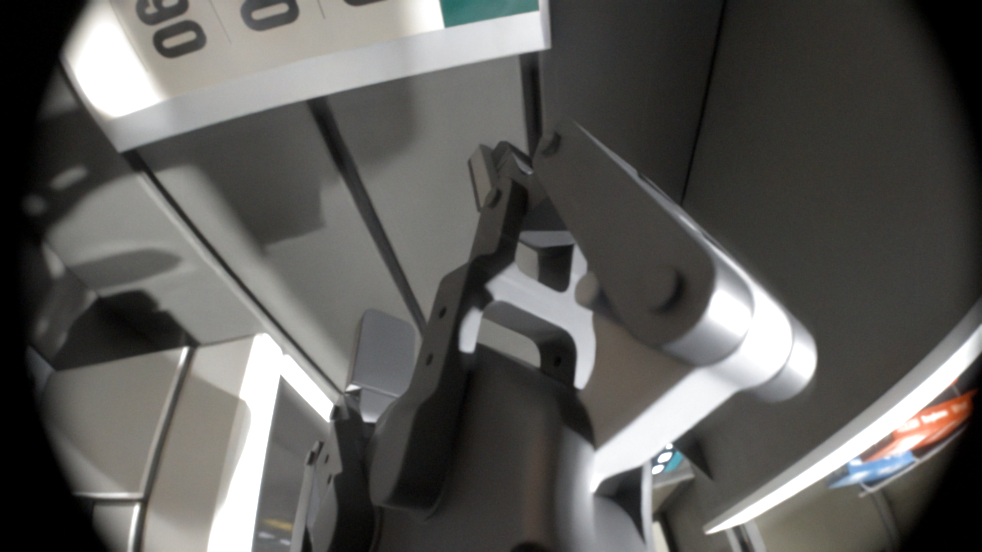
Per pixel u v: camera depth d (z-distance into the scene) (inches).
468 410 2.69
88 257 8.77
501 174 4.49
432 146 8.53
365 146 8.26
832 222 6.06
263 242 9.51
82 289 9.35
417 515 2.57
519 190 3.64
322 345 12.77
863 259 5.58
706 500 13.03
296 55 6.55
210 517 5.43
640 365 2.06
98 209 7.97
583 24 7.26
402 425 2.60
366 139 8.16
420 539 2.49
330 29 6.38
